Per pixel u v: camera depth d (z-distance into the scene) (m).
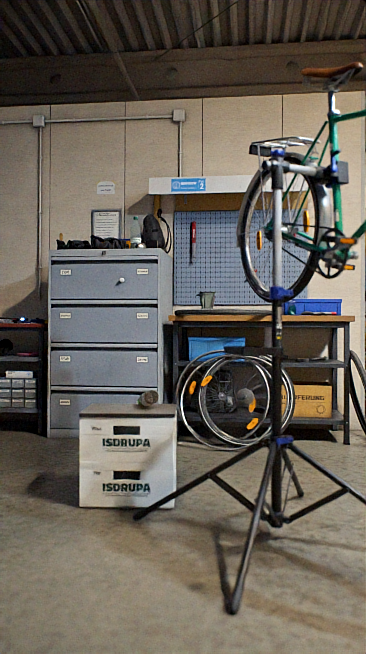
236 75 10.417
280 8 9.339
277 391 2.013
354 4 9.216
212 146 4.423
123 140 4.506
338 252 2.098
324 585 1.669
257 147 2.634
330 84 2.149
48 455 3.369
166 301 4.100
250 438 3.921
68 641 1.364
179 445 3.675
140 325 3.845
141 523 2.195
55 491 2.623
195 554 1.895
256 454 3.419
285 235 2.352
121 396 3.855
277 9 9.368
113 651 1.323
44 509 2.361
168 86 10.563
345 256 2.034
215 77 10.462
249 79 10.388
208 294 3.871
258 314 3.689
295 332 4.333
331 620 1.468
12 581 1.687
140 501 2.371
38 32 9.872
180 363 3.862
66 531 2.105
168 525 2.174
